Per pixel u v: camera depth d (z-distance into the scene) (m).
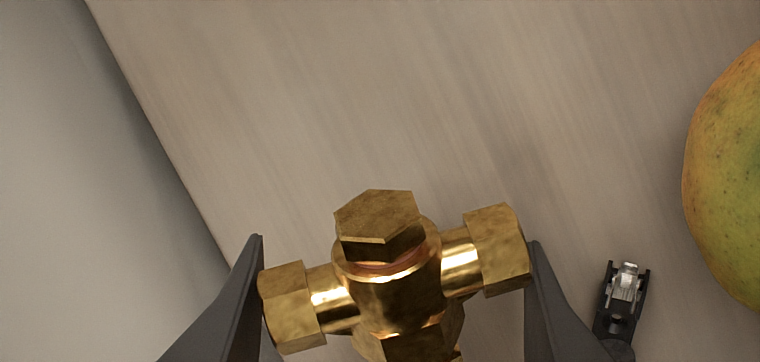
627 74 0.294
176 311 0.354
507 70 0.304
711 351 0.329
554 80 0.301
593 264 0.326
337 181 0.338
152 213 0.356
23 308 0.294
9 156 0.303
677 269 0.319
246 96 0.332
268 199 0.348
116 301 0.329
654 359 0.336
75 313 0.312
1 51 0.310
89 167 0.333
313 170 0.338
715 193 0.245
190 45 0.329
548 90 0.303
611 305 0.325
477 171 0.322
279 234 0.354
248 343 0.262
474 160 0.320
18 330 0.290
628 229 0.317
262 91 0.329
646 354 0.336
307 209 0.346
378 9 0.306
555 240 0.326
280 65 0.323
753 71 0.241
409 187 0.331
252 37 0.321
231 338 0.243
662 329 0.330
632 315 0.325
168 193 0.366
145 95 0.342
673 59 0.288
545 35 0.295
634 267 0.308
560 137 0.309
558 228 0.324
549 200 0.320
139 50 0.335
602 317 0.328
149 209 0.355
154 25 0.329
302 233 0.351
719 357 0.329
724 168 0.241
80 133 0.333
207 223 0.361
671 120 0.297
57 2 0.337
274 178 0.344
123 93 0.357
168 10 0.325
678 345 0.331
